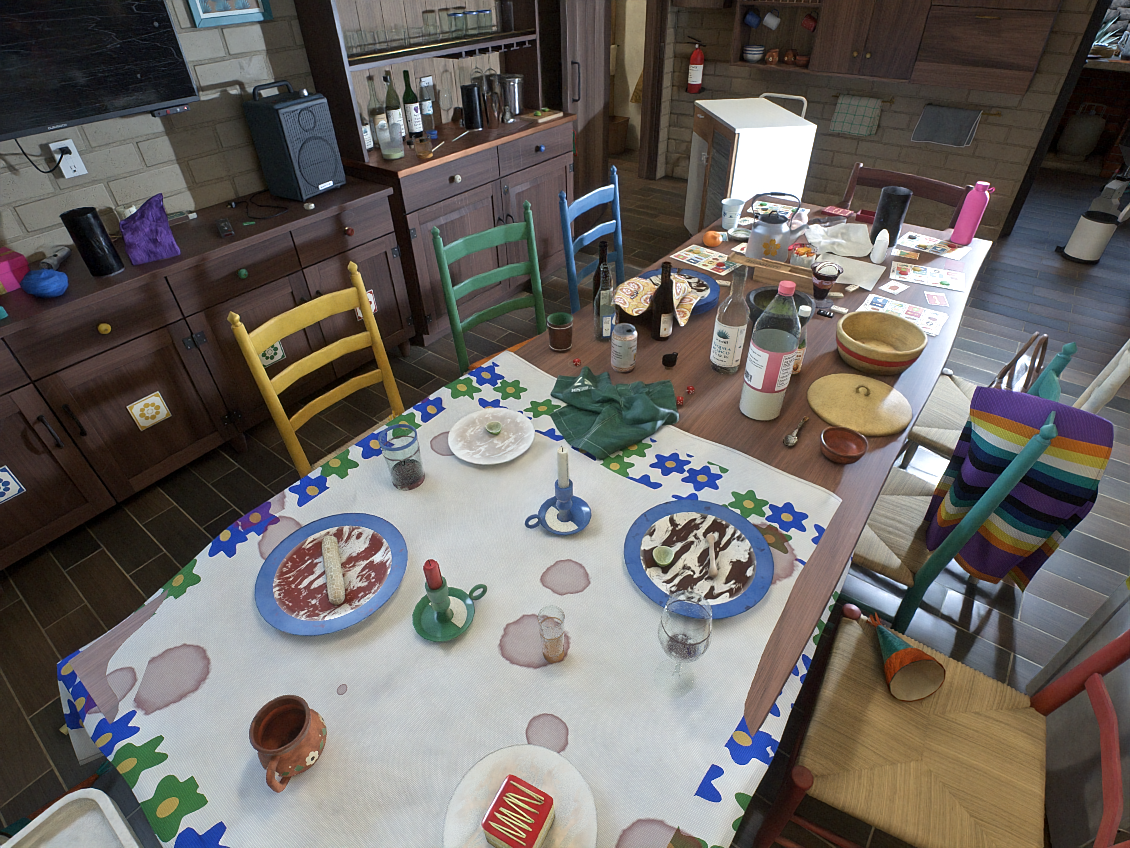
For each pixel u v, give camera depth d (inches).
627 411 55.79
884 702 46.90
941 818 40.29
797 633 38.43
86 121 76.41
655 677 36.29
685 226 162.79
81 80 74.40
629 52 219.01
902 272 78.78
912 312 70.65
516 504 47.87
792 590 40.99
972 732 44.82
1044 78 137.11
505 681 36.33
